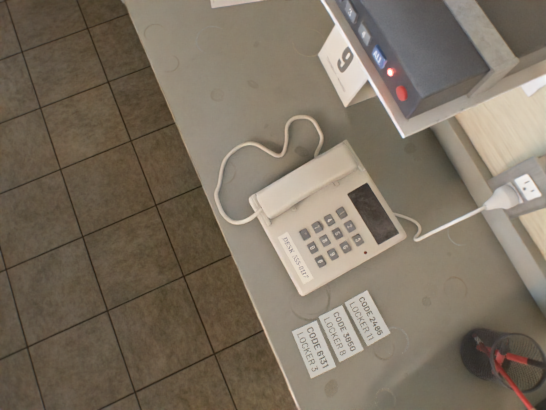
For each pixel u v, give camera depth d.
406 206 0.714
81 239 1.579
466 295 0.673
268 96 0.769
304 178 0.631
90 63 1.800
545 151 0.547
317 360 0.640
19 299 1.511
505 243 0.684
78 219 1.601
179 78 0.776
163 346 1.476
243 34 0.807
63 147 1.685
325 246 0.645
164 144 1.698
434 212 0.712
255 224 0.700
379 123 0.758
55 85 1.765
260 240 0.692
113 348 1.471
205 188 0.716
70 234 1.584
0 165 1.657
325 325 0.654
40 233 1.582
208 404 1.426
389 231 0.633
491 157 0.657
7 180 1.640
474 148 0.684
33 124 1.712
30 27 1.846
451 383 0.635
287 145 0.737
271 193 0.642
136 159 1.677
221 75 0.780
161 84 0.772
